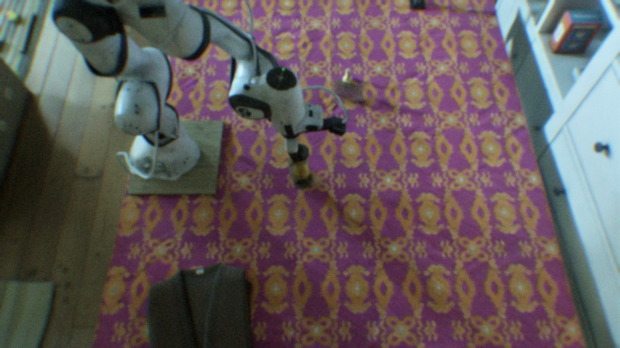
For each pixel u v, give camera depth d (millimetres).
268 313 1325
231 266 1392
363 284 1361
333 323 1309
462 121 1628
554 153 1578
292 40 1820
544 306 1323
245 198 1498
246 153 1578
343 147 1584
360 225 1448
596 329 1384
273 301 1341
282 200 1493
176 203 1493
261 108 1138
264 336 1296
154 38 982
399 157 1562
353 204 1483
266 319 1317
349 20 1867
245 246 1421
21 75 2716
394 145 1585
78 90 2665
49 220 2284
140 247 1425
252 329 1305
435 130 1611
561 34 1667
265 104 1135
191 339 1248
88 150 2472
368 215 1464
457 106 1658
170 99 1692
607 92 1285
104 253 2199
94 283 2132
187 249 1419
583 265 1436
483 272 1372
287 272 1381
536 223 1443
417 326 1302
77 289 2120
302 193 1504
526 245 1410
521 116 1634
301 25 1857
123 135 2515
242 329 1255
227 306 1289
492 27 1837
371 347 1278
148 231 1449
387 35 1825
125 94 1202
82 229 2259
